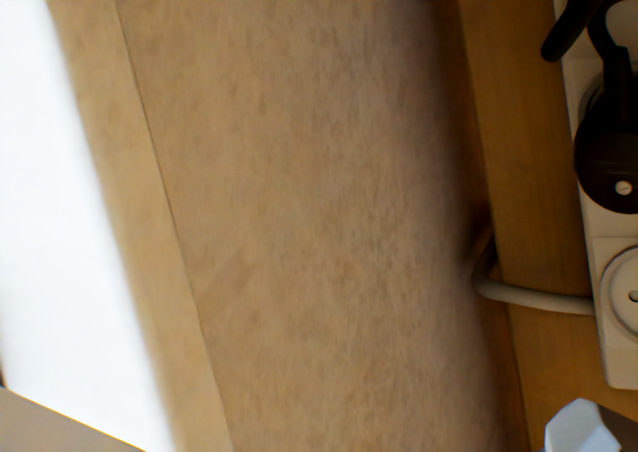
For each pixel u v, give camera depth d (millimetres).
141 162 385
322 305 590
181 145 498
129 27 469
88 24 364
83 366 401
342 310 606
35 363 406
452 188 702
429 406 686
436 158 685
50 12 354
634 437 162
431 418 689
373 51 623
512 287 696
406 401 664
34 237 385
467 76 714
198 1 504
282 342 562
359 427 623
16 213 383
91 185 373
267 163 548
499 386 765
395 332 651
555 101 658
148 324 392
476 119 675
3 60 362
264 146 546
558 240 690
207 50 510
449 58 695
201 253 511
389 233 643
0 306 400
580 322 707
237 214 531
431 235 682
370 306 628
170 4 489
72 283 388
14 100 367
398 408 656
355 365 618
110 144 373
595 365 715
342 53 599
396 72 644
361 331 622
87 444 101
